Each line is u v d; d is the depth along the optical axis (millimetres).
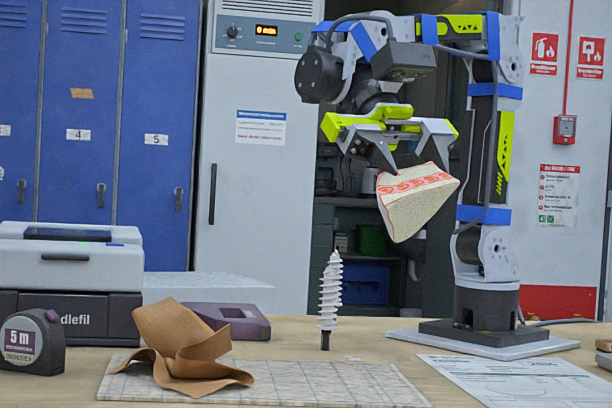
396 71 1238
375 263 7347
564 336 1612
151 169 3995
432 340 1449
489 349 1400
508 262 1482
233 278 3256
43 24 3903
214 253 4016
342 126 1233
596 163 4913
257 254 4051
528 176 4846
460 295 1487
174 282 3072
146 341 1178
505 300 1466
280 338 1448
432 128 1279
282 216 4063
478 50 1503
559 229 4893
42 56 3908
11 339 1135
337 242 7035
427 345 1460
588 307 4937
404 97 7184
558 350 1466
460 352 1420
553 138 4850
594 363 1394
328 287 1369
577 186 4895
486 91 1458
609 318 7440
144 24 3959
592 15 4867
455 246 1495
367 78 1310
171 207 4018
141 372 1153
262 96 4020
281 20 4015
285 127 4045
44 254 1277
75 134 3929
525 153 4837
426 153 1279
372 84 1300
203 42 4117
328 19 7358
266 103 4025
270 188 4047
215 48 3971
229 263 4030
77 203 3945
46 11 3902
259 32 3999
